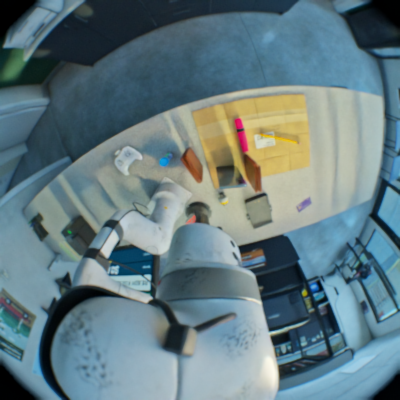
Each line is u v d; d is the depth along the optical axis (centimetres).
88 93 100.6
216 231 12.9
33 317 38.8
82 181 55.4
